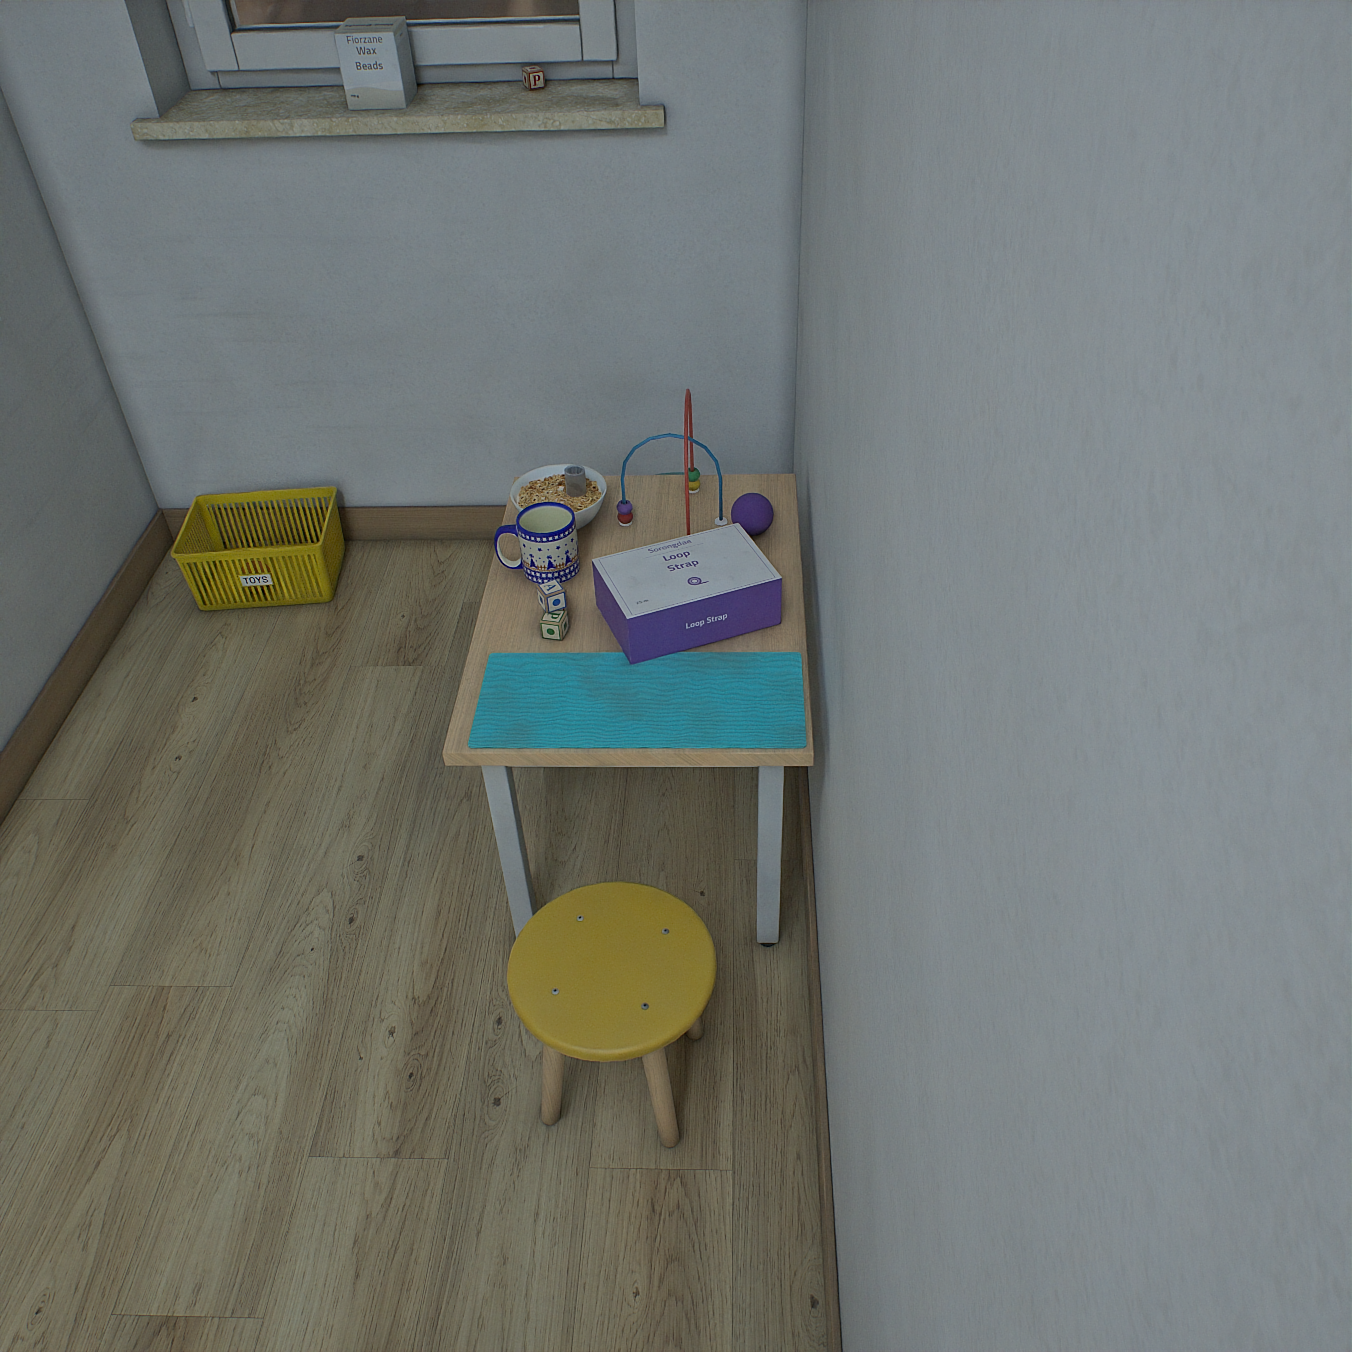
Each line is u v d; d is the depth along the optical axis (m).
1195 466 0.312
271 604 2.690
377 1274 1.595
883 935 1.002
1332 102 0.239
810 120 2.017
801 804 2.127
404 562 2.807
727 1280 1.575
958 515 0.652
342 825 2.196
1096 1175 0.401
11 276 2.277
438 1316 1.553
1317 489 0.246
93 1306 1.577
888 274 0.958
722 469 2.730
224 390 2.643
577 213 2.362
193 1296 1.582
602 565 1.804
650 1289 1.569
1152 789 0.345
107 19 2.164
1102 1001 0.394
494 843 2.152
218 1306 1.571
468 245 2.412
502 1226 1.637
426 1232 1.635
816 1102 1.716
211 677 2.521
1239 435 0.284
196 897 2.082
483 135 2.273
